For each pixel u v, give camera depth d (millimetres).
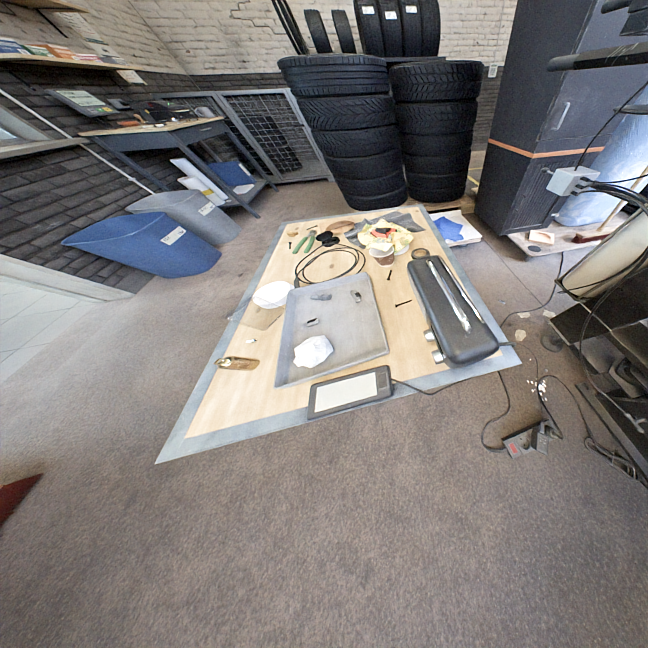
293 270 601
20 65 1143
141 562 563
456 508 617
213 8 2013
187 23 2050
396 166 1638
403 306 489
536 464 682
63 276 1078
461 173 1763
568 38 685
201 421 329
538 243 1426
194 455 728
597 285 637
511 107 1026
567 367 910
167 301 1286
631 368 637
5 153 952
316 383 351
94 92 1436
